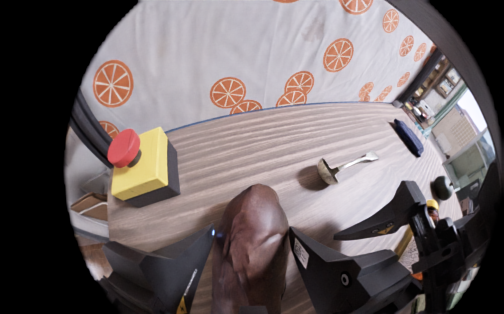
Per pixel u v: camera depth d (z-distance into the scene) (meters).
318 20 0.124
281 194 0.172
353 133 0.264
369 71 0.243
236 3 0.079
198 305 0.089
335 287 0.053
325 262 0.064
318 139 0.232
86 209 0.205
